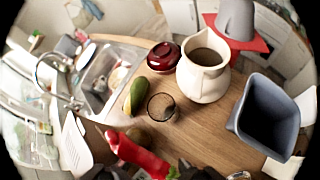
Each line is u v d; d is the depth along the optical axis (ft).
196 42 0.605
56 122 1.038
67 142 0.628
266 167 0.343
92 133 0.733
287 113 0.274
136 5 5.485
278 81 2.371
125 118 1.162
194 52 0.821
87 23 3.777
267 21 1.197
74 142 0.583
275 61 2.013
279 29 0.923
